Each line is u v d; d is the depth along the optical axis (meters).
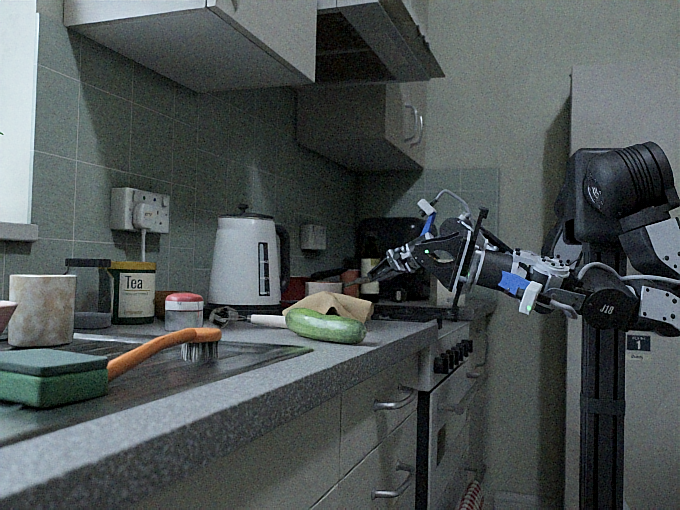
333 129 2.057
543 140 2.476
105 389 0.517
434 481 1.354
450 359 1.424
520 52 2.519
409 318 1.495
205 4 1.023
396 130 2.133
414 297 2.314
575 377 2.069
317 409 0.769
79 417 0.425
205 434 0.451
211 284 1.271
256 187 1.833
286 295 1.530
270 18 1.205
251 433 0.519
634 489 1.997
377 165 2.530
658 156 0.901
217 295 1.249
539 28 2.497
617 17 2.399
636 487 1.995
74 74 1.144
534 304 0.834
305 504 0.738
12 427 0.399
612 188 0.906
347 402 0.879
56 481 0.318
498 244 1.272
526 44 2.512
